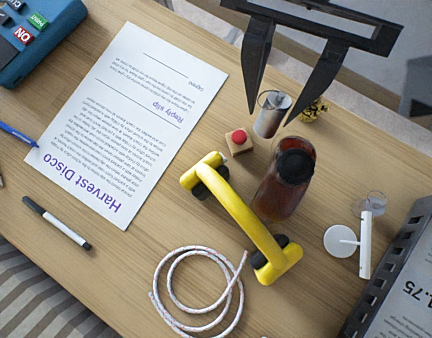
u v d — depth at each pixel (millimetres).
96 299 447
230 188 302
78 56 535
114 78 519
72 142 500
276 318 423
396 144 460
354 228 440
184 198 468
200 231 456
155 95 506
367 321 361
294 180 250
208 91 500
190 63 513
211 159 397
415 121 532
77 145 498
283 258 317
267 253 299
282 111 305
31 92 527
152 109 501
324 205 450
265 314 425
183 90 504
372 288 398
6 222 482
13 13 516
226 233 453
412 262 418
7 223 482
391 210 441
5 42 503
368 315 367
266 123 322
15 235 477
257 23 270
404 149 458
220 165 407
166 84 509
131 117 501
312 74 267
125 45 530
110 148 493
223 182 304
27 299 483
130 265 454
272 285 433
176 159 482
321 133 473
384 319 407
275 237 400
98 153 493
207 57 515
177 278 445
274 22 270
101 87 517
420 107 139
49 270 461
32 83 531
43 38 507
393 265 420
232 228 453
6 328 454
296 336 417
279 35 543
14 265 518
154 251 455
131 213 468
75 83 524
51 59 538
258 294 432
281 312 424
